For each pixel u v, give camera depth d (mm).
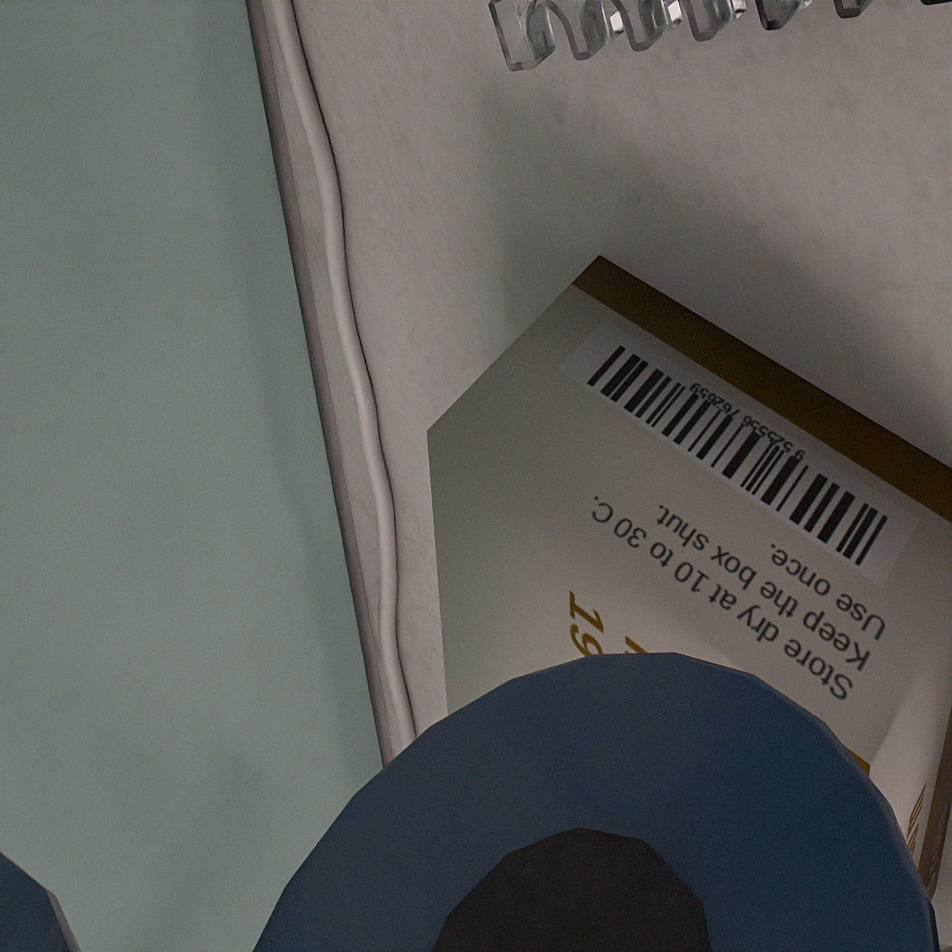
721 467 292
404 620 482
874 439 299
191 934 461
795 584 270
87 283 375
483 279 378
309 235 430
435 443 297
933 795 306
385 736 542
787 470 292
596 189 335
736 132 299
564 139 336
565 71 327
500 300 377
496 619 307
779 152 293
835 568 273
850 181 283
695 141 307
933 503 286
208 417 422
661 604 265
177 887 451
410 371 420
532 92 337
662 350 318
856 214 285
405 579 470
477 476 291
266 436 445
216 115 402
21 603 377
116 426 393
